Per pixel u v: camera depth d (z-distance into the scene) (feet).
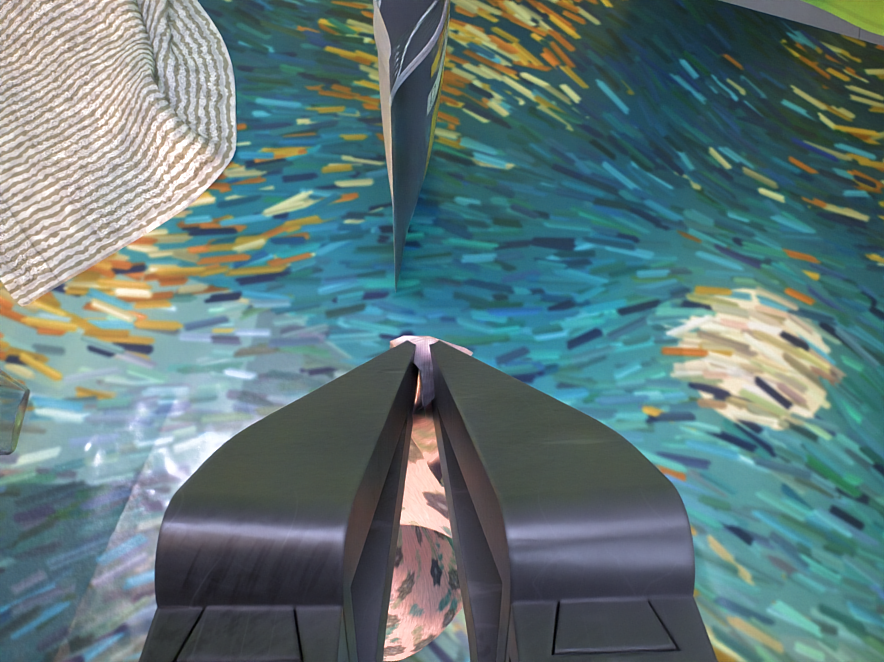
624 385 1.539
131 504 1.398
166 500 1.404
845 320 1.624
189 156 1.659
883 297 1.652
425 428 0.462
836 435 1.514
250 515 0.235
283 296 1.588
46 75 1.782
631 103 1.846
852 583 1.394
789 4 6.130
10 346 1.515
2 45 1.815
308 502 0.240
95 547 1.363
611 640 0.222
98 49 1.788
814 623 1.362
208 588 0.230
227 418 1.474
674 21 1.969
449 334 1.569
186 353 1.526
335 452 0.282
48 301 1.560
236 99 1.798
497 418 0.317
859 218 1.737
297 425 0.309
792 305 1.633
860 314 1.632
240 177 1.706
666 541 0.233
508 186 1.728
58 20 1.805
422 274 1.624
